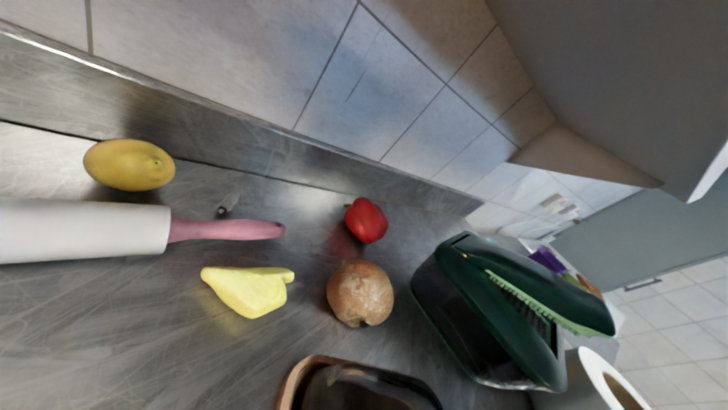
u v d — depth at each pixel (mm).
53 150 271
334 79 350
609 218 1664
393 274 441
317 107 374
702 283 1837
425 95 427
